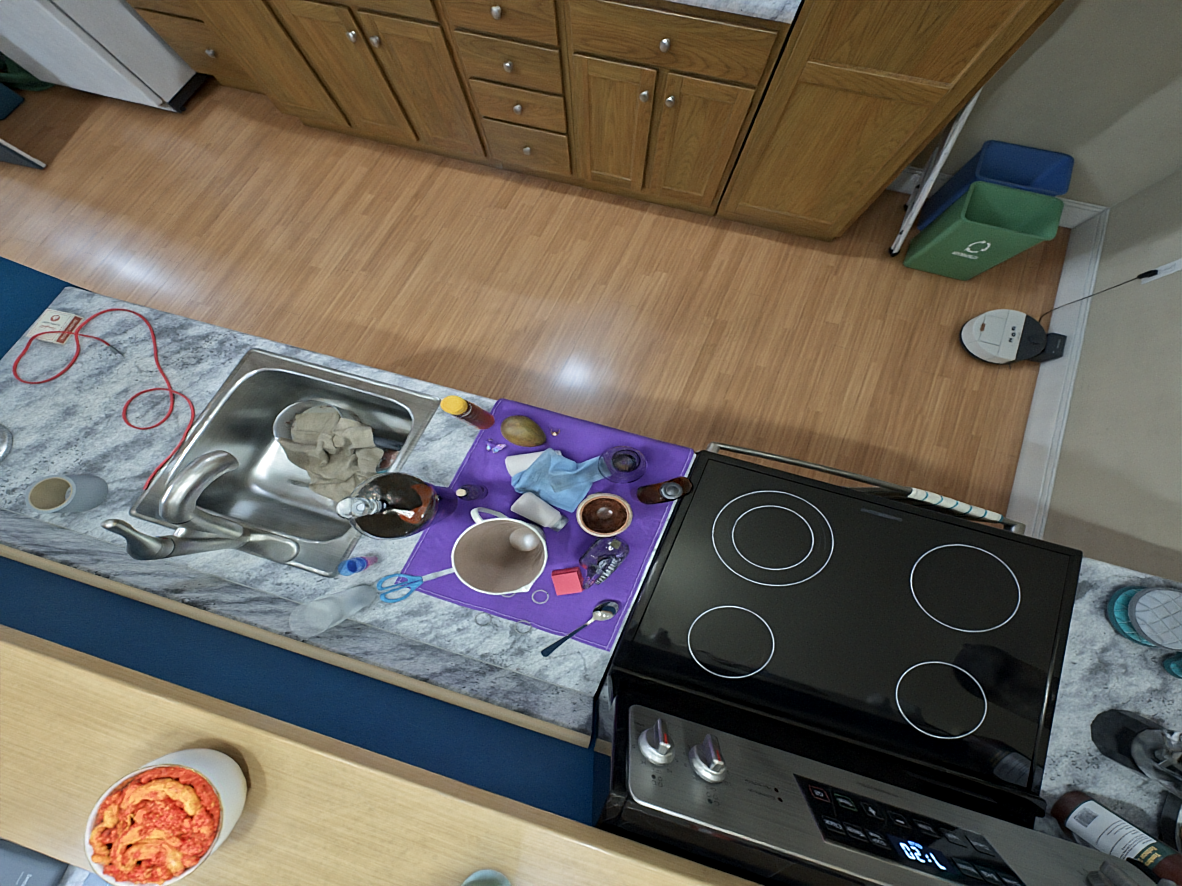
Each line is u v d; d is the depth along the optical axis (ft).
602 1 3.834
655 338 5.981
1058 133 5.207
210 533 2.161
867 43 3.611
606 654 2.271
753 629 2.278
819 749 2.001
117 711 1.342
